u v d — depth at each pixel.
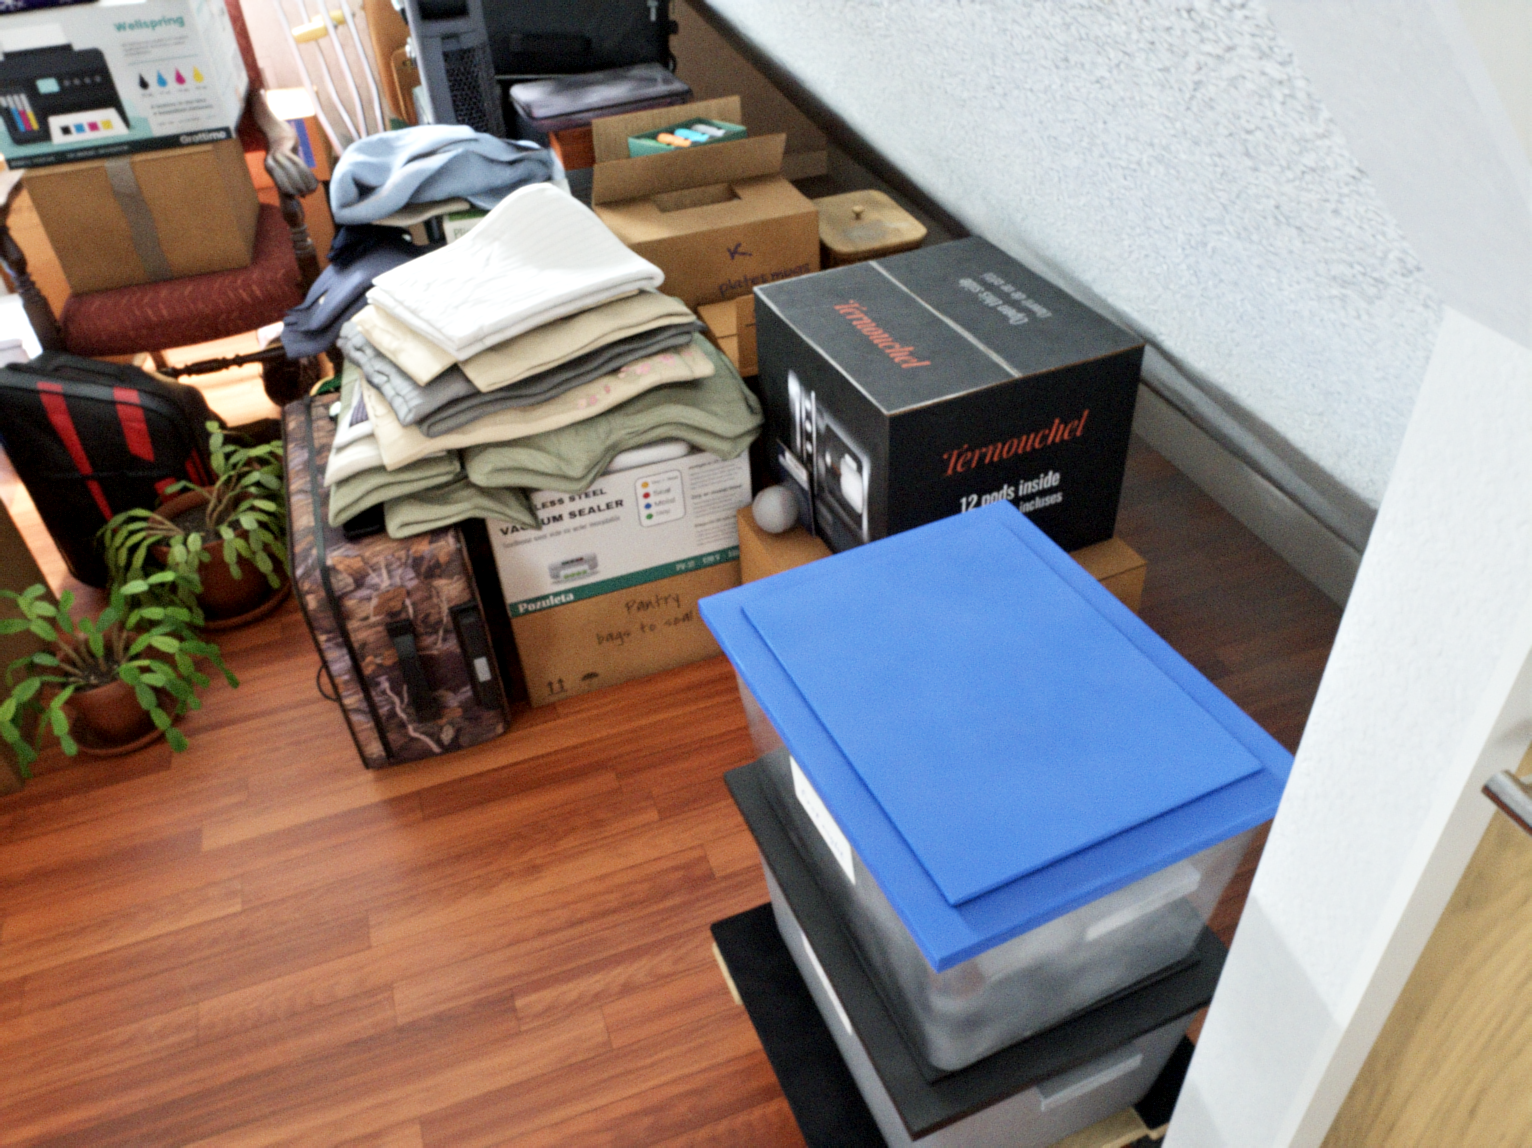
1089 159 0.965
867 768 0.990
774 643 1.119
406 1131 1.466
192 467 2.285
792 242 2.297
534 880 1.760
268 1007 1.613
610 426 1.781
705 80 3.696
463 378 1.683
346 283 2.095
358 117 3.003
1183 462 2.491
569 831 1.830
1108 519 1.775
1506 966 0.719
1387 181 0.513
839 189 3.892
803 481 1.797
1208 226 0.845
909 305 1.722
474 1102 1.492
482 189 2.113
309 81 2.979
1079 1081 1.078
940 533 1.253
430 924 1.707
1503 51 0.368
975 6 0.817
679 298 2.187
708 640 2.094
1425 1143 0.834
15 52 2.213
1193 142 0.692
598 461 1.776
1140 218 1.013
